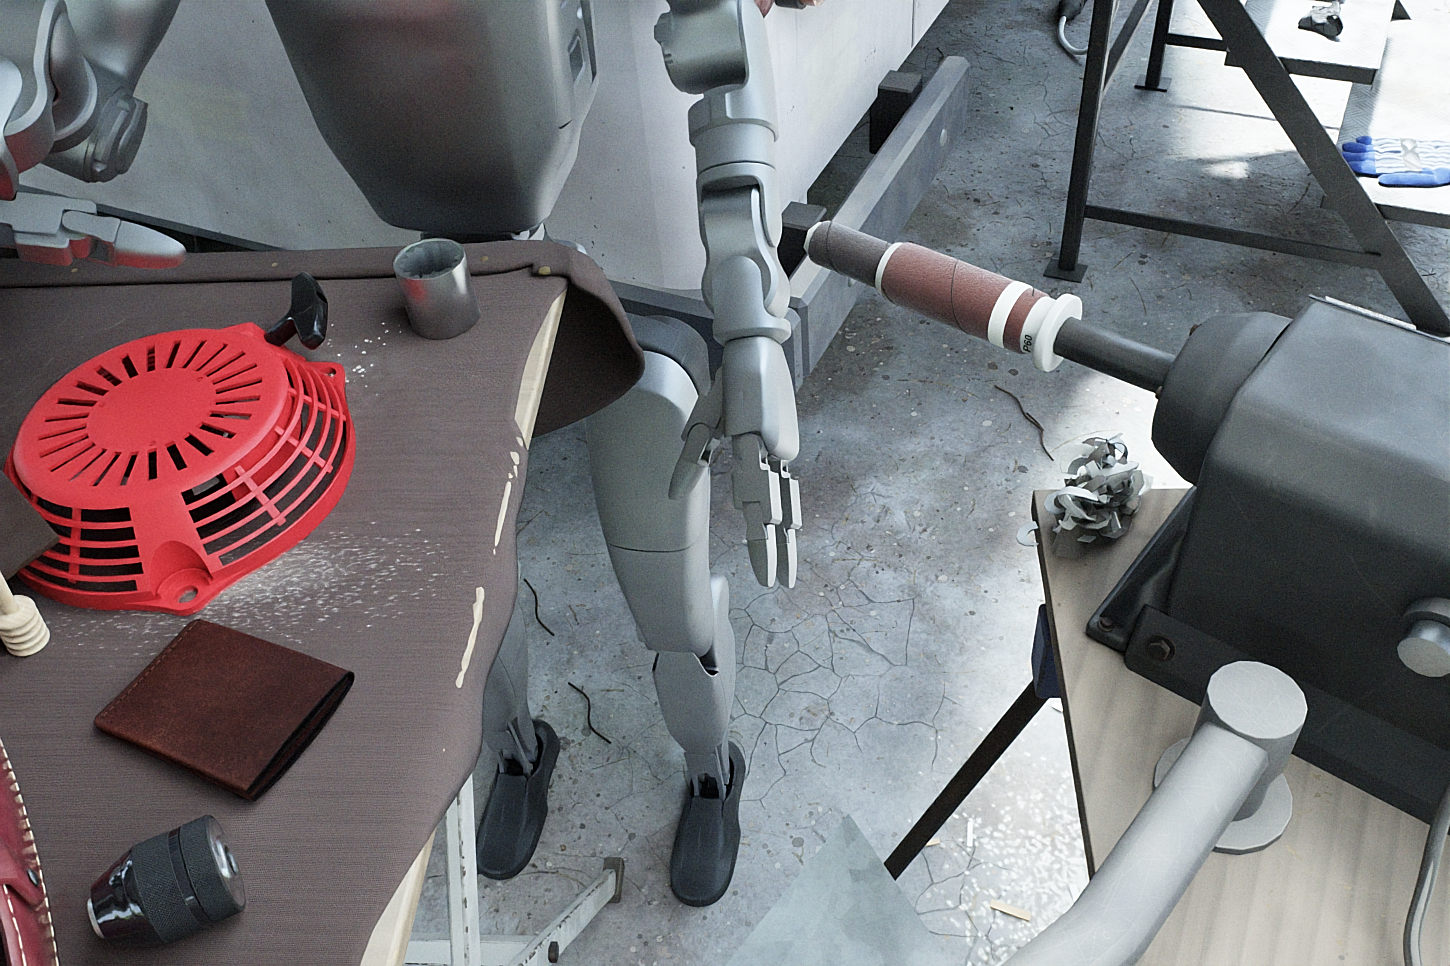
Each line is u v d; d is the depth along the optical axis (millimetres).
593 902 1305
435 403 750
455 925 820
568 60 845
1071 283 2191
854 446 1944
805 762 1552
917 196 1686
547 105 843
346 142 880
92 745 593
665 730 1601
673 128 1280
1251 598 604
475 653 620
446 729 584
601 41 1239
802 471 1914
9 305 860
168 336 735
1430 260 2158
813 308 1416
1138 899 504
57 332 833
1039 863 1432
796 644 1682
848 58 1558
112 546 641
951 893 1417
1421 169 1955
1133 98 2618
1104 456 721
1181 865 517
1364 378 567
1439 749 583
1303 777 621
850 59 1566
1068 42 2812
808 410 2011
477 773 1578
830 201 2433
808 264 1436
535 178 880
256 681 594
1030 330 674
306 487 708
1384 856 589
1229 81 2636
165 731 580
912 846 938
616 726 1612
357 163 892
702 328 1415
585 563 1815
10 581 674
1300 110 1881
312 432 741
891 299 725
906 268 710
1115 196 2369
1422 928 544
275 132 1543
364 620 634
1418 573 534
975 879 1427
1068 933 496
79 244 638
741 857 1469
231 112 1554
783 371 899
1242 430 564
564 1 836
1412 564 533
